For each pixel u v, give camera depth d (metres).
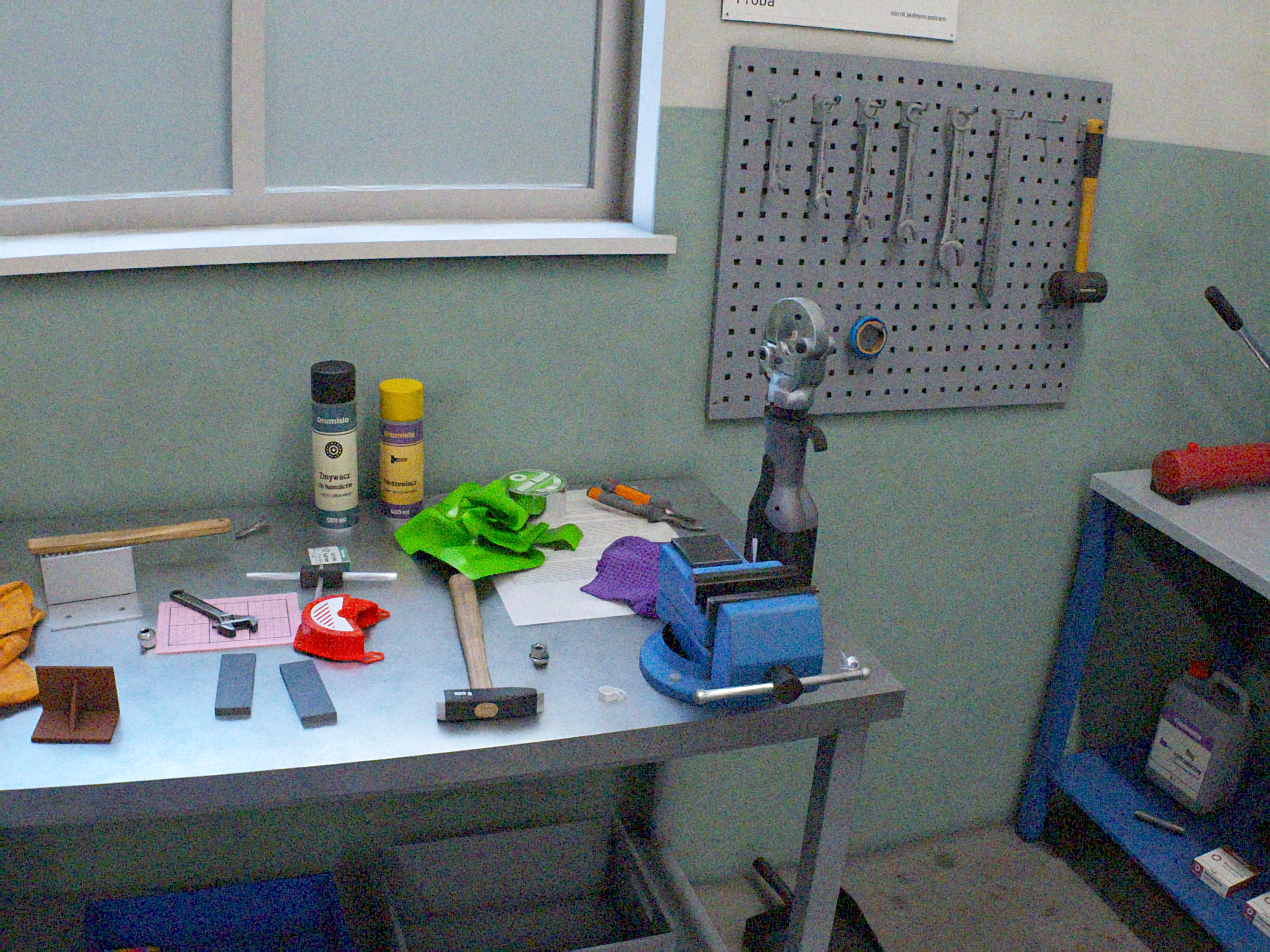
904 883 2.395
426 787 1.298
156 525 1.717
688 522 1.818
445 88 1.867
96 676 1.228
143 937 1.777
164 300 1.668
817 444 1.424
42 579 1.529
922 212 1.979
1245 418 2.411
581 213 1.983
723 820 2.330
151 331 1.677
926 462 2.177
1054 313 2.135
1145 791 2.384
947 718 2.423
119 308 1.651
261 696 1.312
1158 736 2.379
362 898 1.977
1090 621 2.339
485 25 1.851
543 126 1.938
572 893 2.010
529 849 1.947
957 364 2.106
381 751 1.232
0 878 1.895
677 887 2.093
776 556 1.482
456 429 1.878
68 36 1.656
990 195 2.008
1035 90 1.964
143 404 1.710
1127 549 2.423
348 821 2.068
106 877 1.959
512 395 1.887
